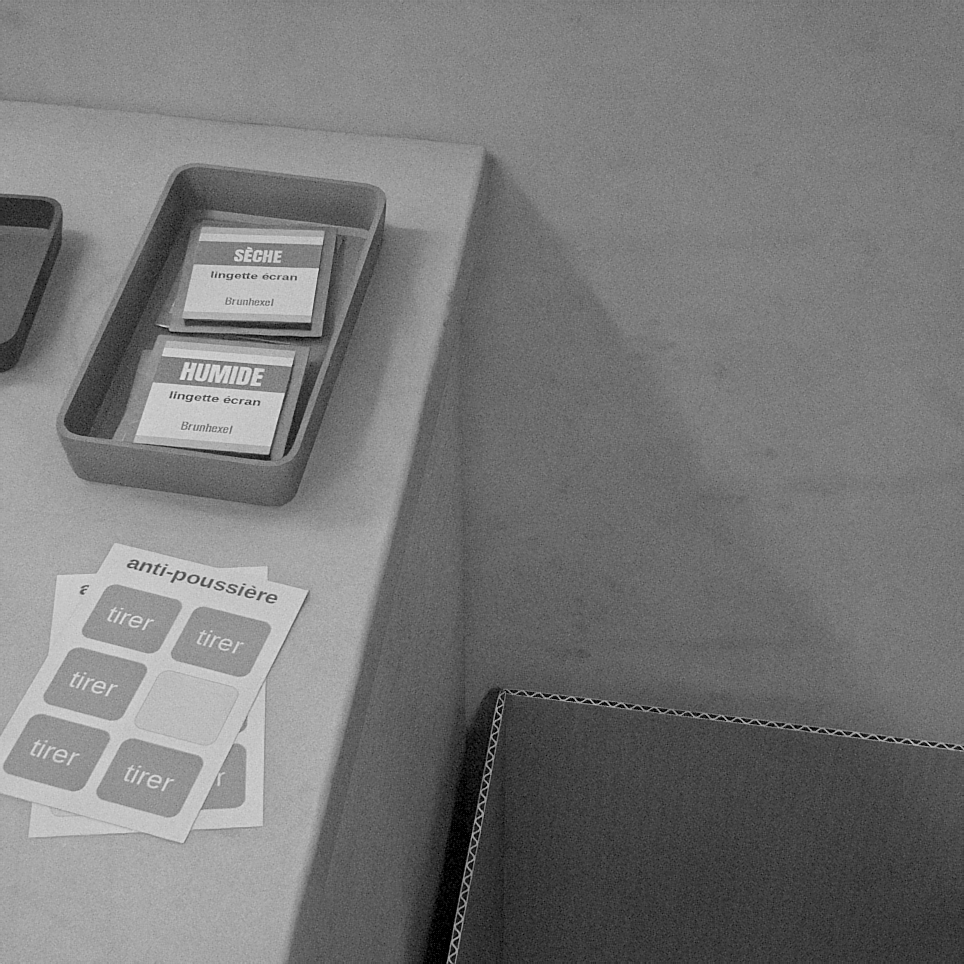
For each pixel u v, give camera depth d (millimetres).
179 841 555
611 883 1067
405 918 854
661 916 1083
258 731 580
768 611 932
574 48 729
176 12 743
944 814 982
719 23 713
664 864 1047
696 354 826
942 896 1034
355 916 713
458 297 723
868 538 888
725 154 753
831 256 780
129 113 773
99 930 537
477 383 855
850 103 729
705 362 828
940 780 963
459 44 735
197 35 749
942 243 768
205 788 566
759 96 732
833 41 712
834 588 914
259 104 767
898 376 818
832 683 962
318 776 570
